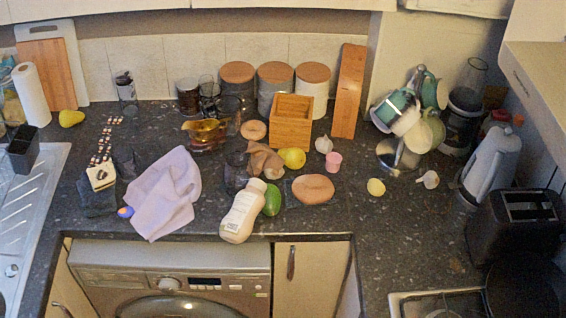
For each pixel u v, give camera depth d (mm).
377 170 1432
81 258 1239
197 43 1492
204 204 1317
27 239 1198
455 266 1189
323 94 1525
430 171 1362
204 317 1373
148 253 1268
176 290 1277
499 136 1215
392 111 1241
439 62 1423
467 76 1463
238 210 1210
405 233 1266
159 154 1450
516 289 1078
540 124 521
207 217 1285
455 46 1378
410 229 1276
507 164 1208
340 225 1281
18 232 1218
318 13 1437
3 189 1329
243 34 1475
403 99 1246
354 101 1417
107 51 1490
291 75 1489
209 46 1503
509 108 1455
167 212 1256
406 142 1360
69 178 1364
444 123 1430
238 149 1477
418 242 1245
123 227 1247
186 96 1518
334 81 1623
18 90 1402
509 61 594
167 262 1251
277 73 1493
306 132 1419
